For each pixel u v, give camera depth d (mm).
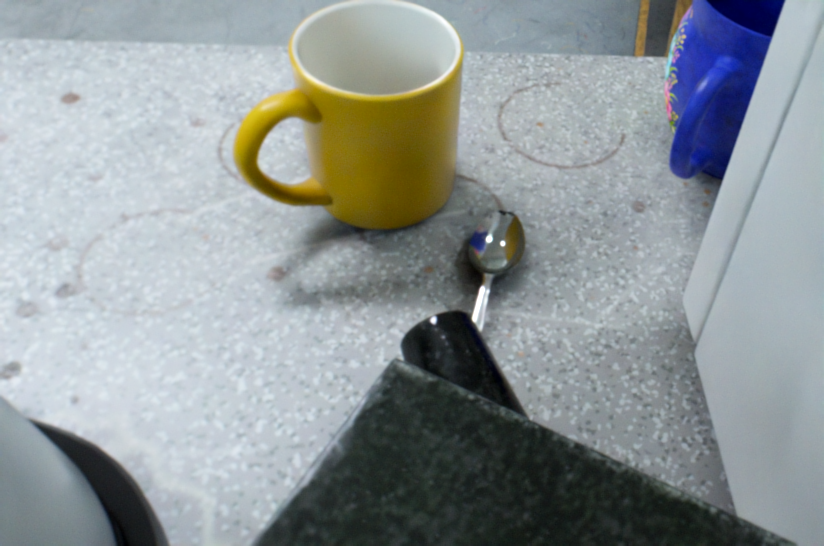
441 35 433
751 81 450
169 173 448
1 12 1805
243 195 447
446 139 427
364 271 427
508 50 2042
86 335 376
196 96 491
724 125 469
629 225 484
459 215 465
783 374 309
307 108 386
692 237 486
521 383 400
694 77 466
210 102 489
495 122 523
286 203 415
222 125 479
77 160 442
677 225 491
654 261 468
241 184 452
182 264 410
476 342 311
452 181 462
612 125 542
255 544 209
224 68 511
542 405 394
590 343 423
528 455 238
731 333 360
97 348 372
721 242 374
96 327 379
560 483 234
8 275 389
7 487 219
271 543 209
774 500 318
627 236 477
